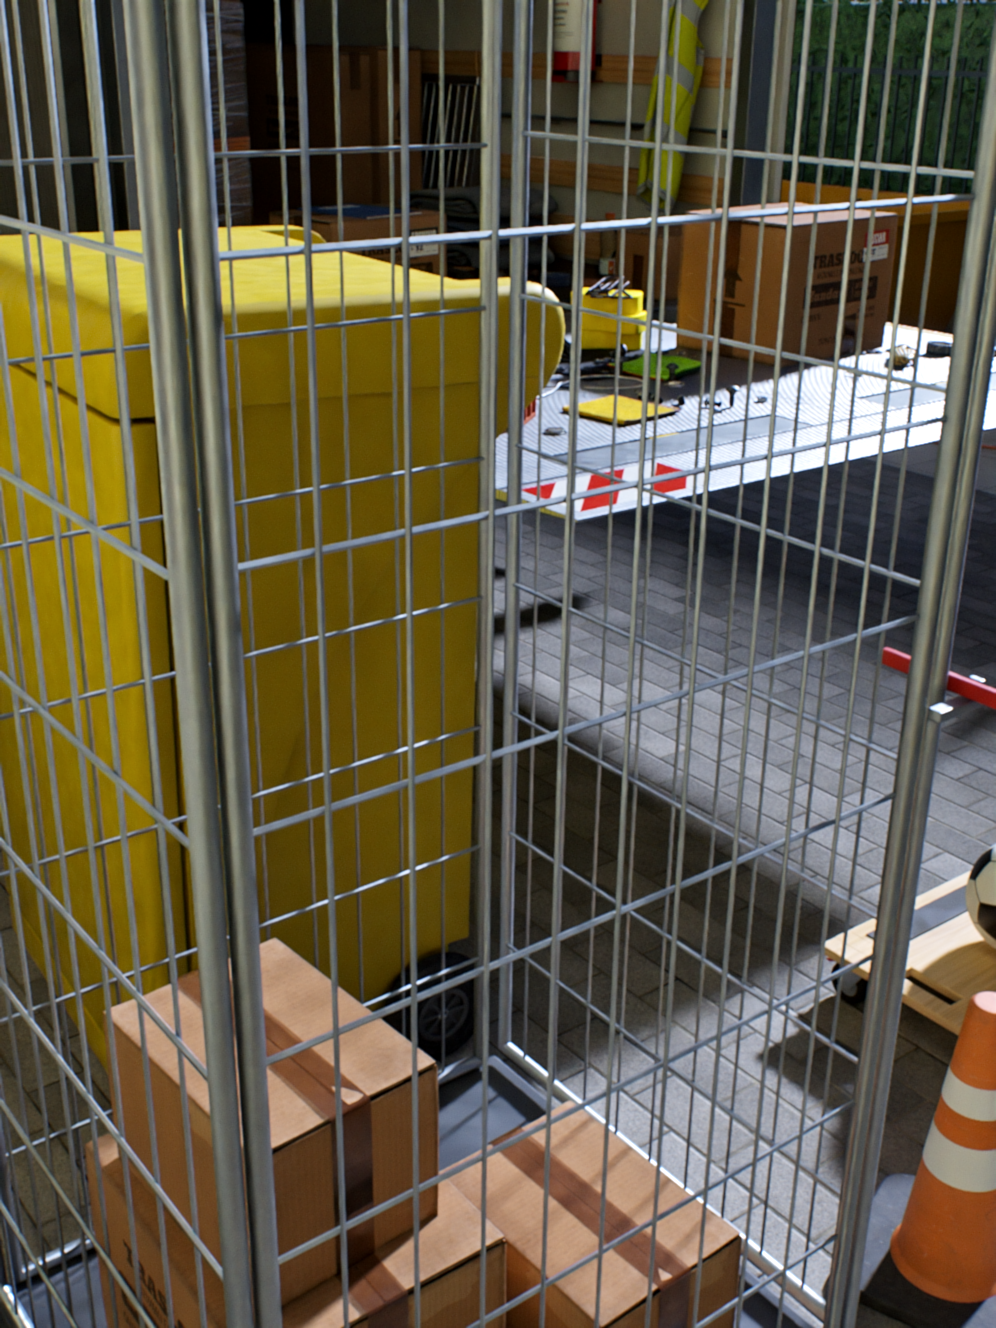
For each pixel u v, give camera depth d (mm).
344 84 5493
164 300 831
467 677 2341
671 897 3048
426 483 2154
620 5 5018
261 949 1690
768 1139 1824
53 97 902
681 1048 2593
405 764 2330
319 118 5632
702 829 3311
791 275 3676
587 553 5069
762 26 4529
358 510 2105
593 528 5328
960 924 2739
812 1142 2376
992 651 4304
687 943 2894
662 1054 2577
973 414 1349
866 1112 1620
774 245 3665
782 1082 2512
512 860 2160
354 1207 1489
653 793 1848
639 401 3338
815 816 3374
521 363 1874
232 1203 1085
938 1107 2033
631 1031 2635
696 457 1658
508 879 2168
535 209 5213
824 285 3778
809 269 1469
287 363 1950
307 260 885
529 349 2157
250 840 989
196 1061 1075
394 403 1796
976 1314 2031
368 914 2391
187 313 851
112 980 1810
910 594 4738
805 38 1072
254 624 2072
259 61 5871
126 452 930
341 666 2200
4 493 2337
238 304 1899
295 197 5894
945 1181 2022
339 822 2296
